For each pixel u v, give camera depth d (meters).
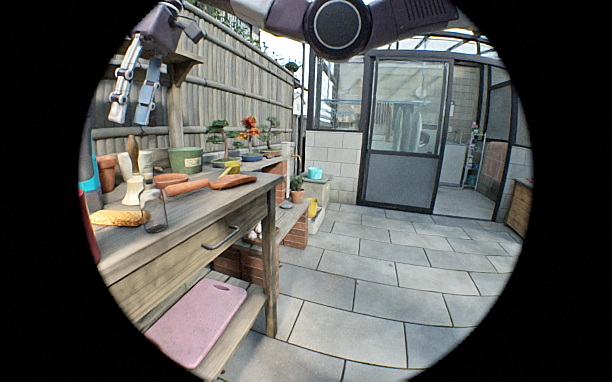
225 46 1.334
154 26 0.249
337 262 1.566
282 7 0.261
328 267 1.503
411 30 0.252
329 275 1.414
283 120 2.492
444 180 3.908
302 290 1.266
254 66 1.750
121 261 0.237
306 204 1.638
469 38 1.947
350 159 2.697
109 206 0.399
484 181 3.471
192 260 0.408
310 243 1.824
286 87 2.472
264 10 0.265
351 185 2.769
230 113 1.524
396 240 1.912
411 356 0.809
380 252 1.712
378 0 0.240
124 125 0.798
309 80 2.634
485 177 3.447
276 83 2.214
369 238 1.946
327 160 2.795
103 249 0.246
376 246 1.806
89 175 0.361
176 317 0.663
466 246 1.772
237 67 1.523
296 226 1.688
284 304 1.149
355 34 0.259
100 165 0.444
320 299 1.196
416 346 0.862
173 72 0.765
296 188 1.638
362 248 1.770
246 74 1.651
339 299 1.198
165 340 0.555
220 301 0.769
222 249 0.506
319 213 2.213
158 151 0.777
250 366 0.772
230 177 0.631
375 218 2.406
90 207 0.347
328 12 0.249
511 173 2.112
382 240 1.913
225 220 0.509
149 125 0.912
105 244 0.260
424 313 1.067
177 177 0.637
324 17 0.253
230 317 0.706
